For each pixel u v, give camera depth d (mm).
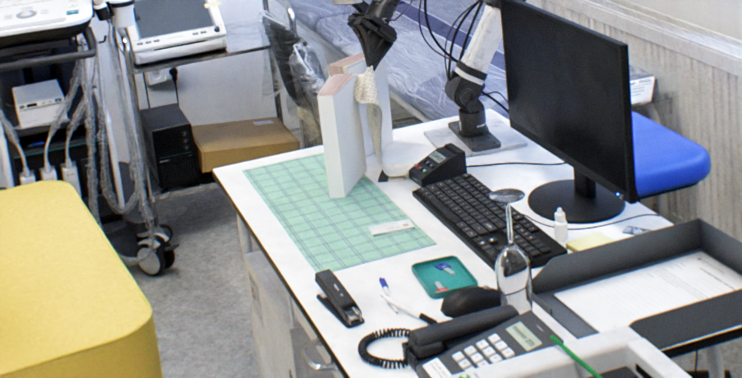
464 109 2802
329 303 2109
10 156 4053
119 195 4208
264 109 5449
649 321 1842
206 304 3945
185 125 4429
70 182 4105
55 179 4089
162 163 4426
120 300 3045
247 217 2533
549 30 2361
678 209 3498
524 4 2458
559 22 2314
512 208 2374
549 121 2434
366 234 2384
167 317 3885
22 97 4130
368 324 2034
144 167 4369
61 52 4370
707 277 2052
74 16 3941
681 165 2761
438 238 2334
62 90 4377
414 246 2308
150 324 2951
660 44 3427
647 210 2357
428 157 2641
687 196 3446
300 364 2451
